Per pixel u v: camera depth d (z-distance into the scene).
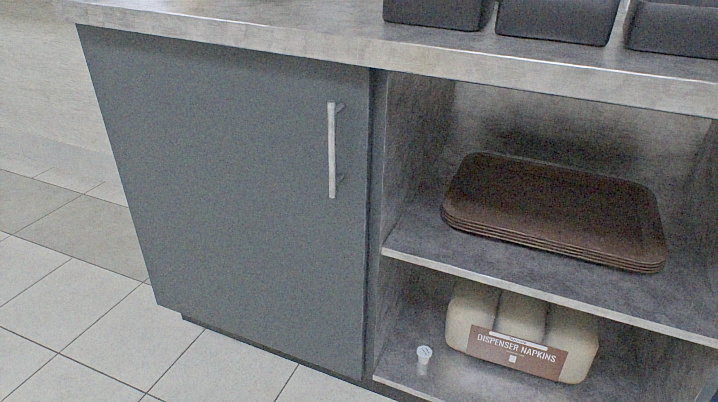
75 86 1.835
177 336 1.346
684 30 0.584
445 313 1.255
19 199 1.916
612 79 0.555
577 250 0.858
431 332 1.199
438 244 0.916
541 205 0.997
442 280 1.362
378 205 0.844
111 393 1.191
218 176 0.939
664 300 0.800
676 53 0.599
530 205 0.996
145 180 1.034
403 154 0.901
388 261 0.983
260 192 0.915
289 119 0.803
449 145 1.279
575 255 0.865
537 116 1.168
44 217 1.816
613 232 0.923
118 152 1.023
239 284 1.087
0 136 2.194
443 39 0.649
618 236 0.912
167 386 1.211
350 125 0.761
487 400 1.041
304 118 0.790
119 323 1.382
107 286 1.509
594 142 1.146
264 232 0.967
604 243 0.892
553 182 1.081
